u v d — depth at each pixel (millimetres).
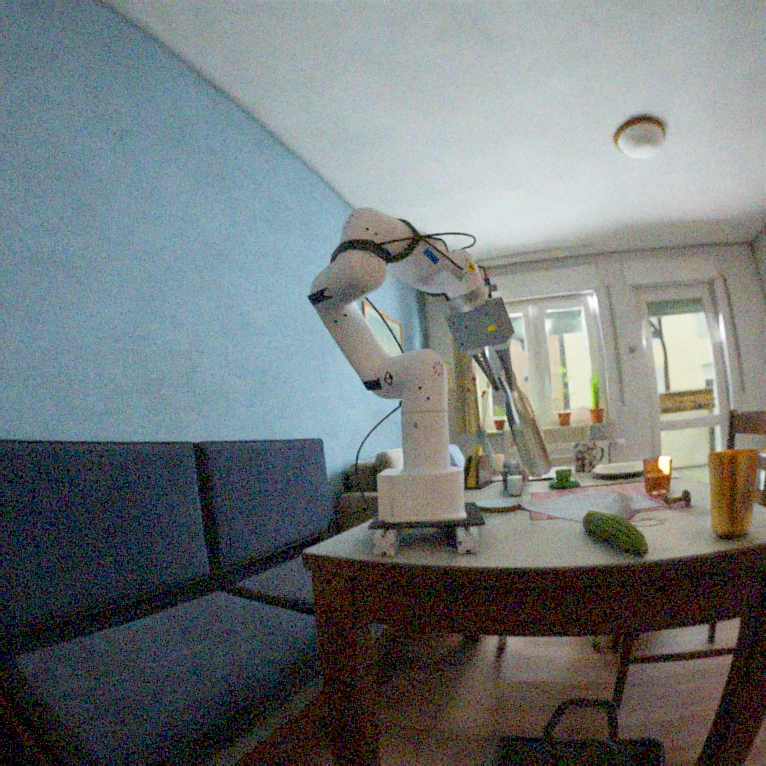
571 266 3518
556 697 963
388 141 1992
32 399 793
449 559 516
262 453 1492
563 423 3338
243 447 1408
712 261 2898
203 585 1208
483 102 1658
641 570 384
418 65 1429
